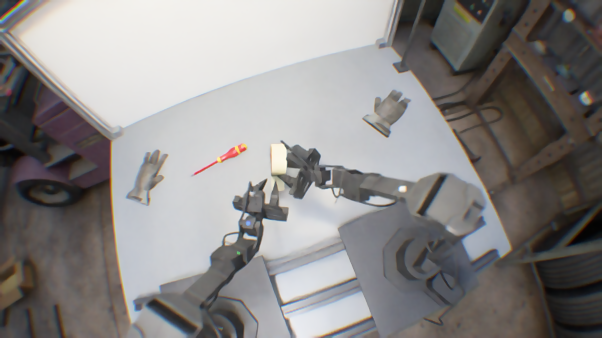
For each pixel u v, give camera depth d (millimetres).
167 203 885
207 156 950
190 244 823
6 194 1792
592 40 638
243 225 605
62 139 1070
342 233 771
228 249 547
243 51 947
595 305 629
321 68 1090
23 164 1163
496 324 1209
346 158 916
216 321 611
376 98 1002
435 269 632
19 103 960
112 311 1371
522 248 1288
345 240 762
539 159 1223
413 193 426
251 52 966
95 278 1463
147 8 624
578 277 742
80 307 1369
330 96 1026
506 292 1284
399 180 483
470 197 357
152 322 308
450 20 1699
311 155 723
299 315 722
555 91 962
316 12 883
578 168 1263
